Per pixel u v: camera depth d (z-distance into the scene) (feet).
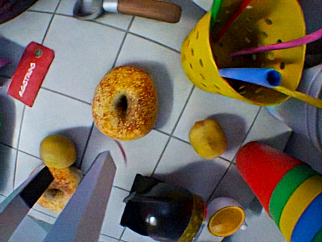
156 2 0.568
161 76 0.790
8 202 0.329
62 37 0.726
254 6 0.388
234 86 0.757
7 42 0.720
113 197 1.045
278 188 0.549
